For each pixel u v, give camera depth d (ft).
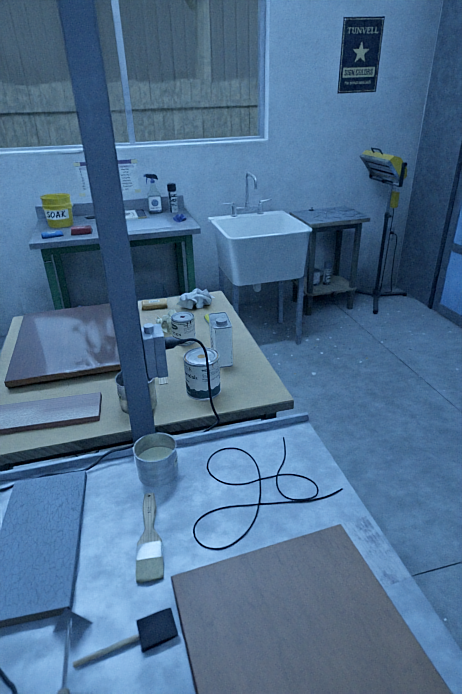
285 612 2.639
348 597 2.707
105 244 3.125
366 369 10.239
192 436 3.993
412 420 8.662
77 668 2.496
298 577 2.821
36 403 4.493
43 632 2.664
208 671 2.389
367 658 2.426
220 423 4.623
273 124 11.406
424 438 8.220
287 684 2.331
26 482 3.576
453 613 5.541
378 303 13.284
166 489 3.568
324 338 11.538
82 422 4.302
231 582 2.803
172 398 4.611
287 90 11.133
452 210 11.510
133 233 9.703
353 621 2.589
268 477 3.624
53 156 10.494
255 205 12.233
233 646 2.489
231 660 2.431
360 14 10.799
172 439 3.701
